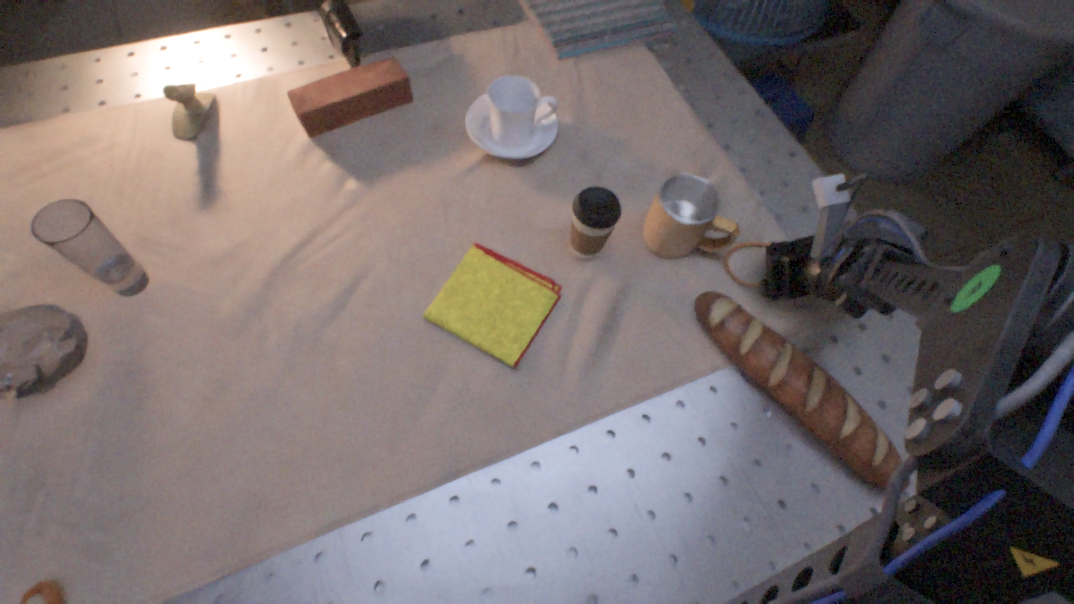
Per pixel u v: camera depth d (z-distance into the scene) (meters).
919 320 0.307
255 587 0.580
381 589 0.599
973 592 0.201
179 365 0.683
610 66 1.003
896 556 0.214
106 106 0.866
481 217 0.824
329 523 0.613
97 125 0.846
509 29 1.029
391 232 0.798
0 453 0.619
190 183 0.810
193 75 0.911
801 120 1.904
